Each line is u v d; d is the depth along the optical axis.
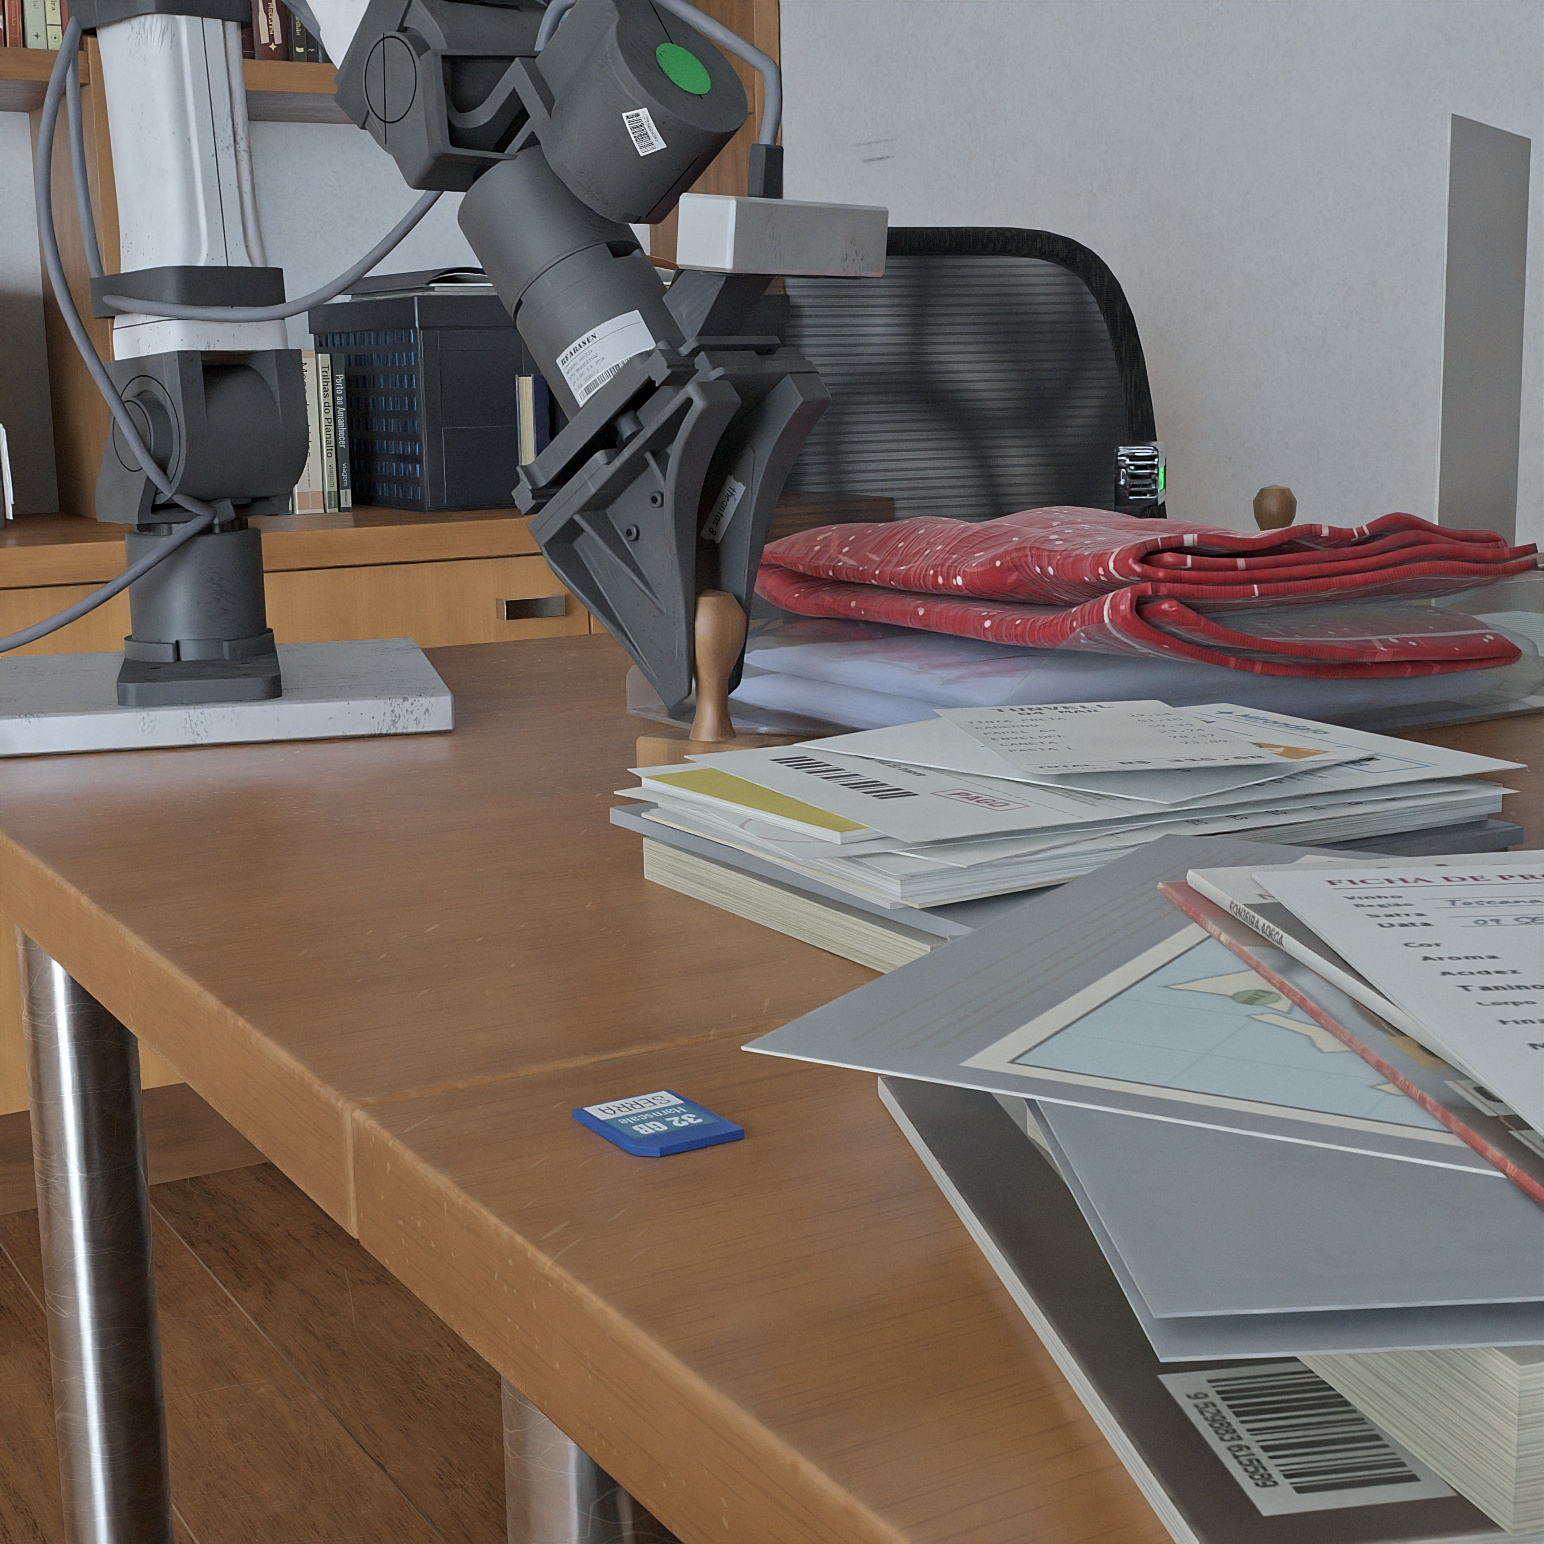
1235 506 2.277
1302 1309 0.299
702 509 0.854
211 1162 2.558
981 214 2.594
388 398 2.752
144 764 0.931
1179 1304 0.300
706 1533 0.359
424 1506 1.801
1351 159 2.091
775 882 0.641
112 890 0.704
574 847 0.753
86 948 0.698
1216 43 2.229
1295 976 0.443
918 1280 0.394
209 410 1.002
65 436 2.775
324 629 2.478
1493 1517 0.299
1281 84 2.158
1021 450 1.900
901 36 2.693
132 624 1.053
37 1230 2.400
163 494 1.012
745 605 0.847
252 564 1.052
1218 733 0.711
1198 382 2.305
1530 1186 0.332
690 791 0.658
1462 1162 0.348
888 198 2.754
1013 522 1.117
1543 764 0.868
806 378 0.827
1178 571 0.854
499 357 2.696
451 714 0.993
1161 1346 0.298
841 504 1.839
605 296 0.822
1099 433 1.908
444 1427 1.935
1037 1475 0.324
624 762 0.913
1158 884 0.525
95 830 0.797
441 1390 2.005
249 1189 2.508
